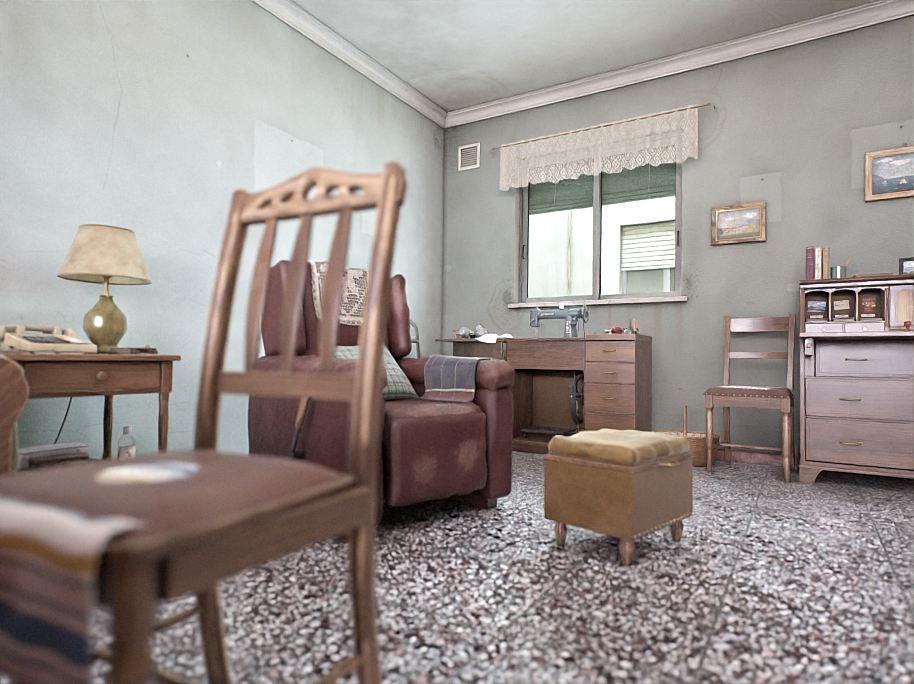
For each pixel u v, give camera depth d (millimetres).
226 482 704
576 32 3535
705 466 3433
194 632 1309
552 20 3414
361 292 2724
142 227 2609
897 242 3240
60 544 565
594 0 3227
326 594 1516
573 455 1874
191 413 2811
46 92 2294
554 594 1532
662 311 3860
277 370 2209
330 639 1277
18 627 579
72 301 2364
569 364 3677
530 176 4304
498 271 4497
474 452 2226
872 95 3317
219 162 2949
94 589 568
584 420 3618
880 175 3283
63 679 546
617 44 3665
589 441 1864
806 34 3468
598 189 4204
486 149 4579
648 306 3907
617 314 4013
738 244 3638
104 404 2358
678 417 3793
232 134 3017
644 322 3918
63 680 546
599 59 3845
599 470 1795
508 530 2092
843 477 3182
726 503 2546
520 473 3137
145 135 2625
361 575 859
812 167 3451
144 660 552
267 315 2448
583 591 1555
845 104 3379
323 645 1251
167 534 574
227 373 1036
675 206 3974
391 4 3279
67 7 2364
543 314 4004
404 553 1835
